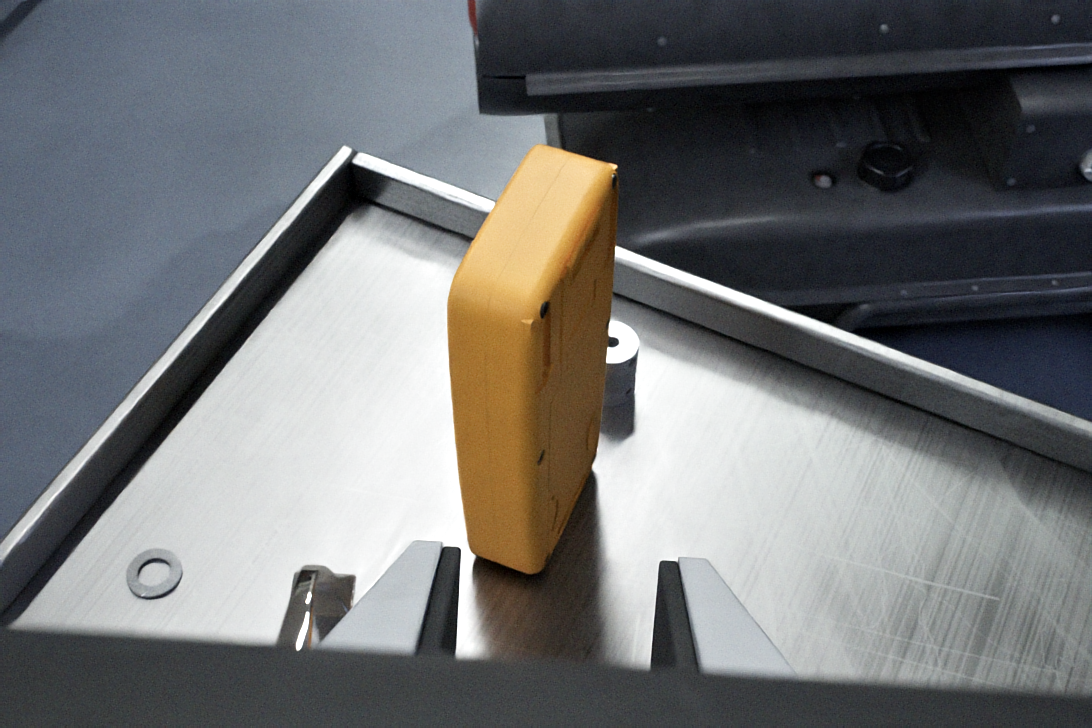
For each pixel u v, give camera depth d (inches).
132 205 66.17
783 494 19.03
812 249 52.35
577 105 51.00
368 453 19.38
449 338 14.40
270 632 17.69
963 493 19.07
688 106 55.85
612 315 20.96
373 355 20.45
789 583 18.19
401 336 20.67
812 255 52.62
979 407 19.29
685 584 5.51
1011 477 19.24
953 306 54.52
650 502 18.93
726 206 52.33
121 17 74.71
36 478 56.69
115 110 70.22
